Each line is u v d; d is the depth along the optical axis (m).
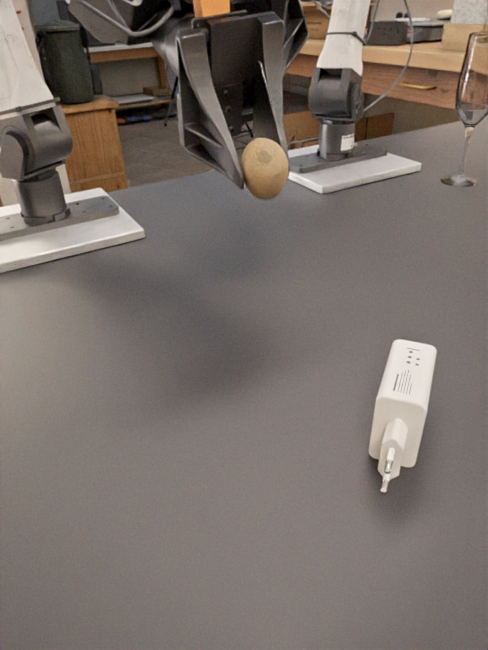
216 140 0.426
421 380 0.330
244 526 0.312
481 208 0.732
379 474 0.341
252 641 0.257
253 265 0.610
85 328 0.509
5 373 0.452
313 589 0.278
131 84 5.484
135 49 4.705
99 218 0.724
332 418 0.388
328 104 0.830
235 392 0.418
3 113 0.608
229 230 0.704
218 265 0.614
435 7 2.120
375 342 0.468
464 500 0.321
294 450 0.362
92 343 0.486
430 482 0.334
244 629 0.262
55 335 0.501
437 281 0.559
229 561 0.294
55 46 2.690
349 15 0.788
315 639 0.256
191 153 0.451
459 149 0.995
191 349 0.471
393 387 0.325
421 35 1.729
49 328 0.512
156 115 5.099
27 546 0.307
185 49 0.384
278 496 0.330
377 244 0.645
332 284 0.563
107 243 0.670
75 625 0.267
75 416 0.402
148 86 5.579
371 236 0.667
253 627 0.263
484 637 0.254
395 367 0.342
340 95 0.811
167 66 5.525
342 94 0.809
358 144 0.969
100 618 0.270
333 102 0.823
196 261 0.626
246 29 0.407
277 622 0.264
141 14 0.473
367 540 0.301
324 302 0.531
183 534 0.310
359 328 0.488
